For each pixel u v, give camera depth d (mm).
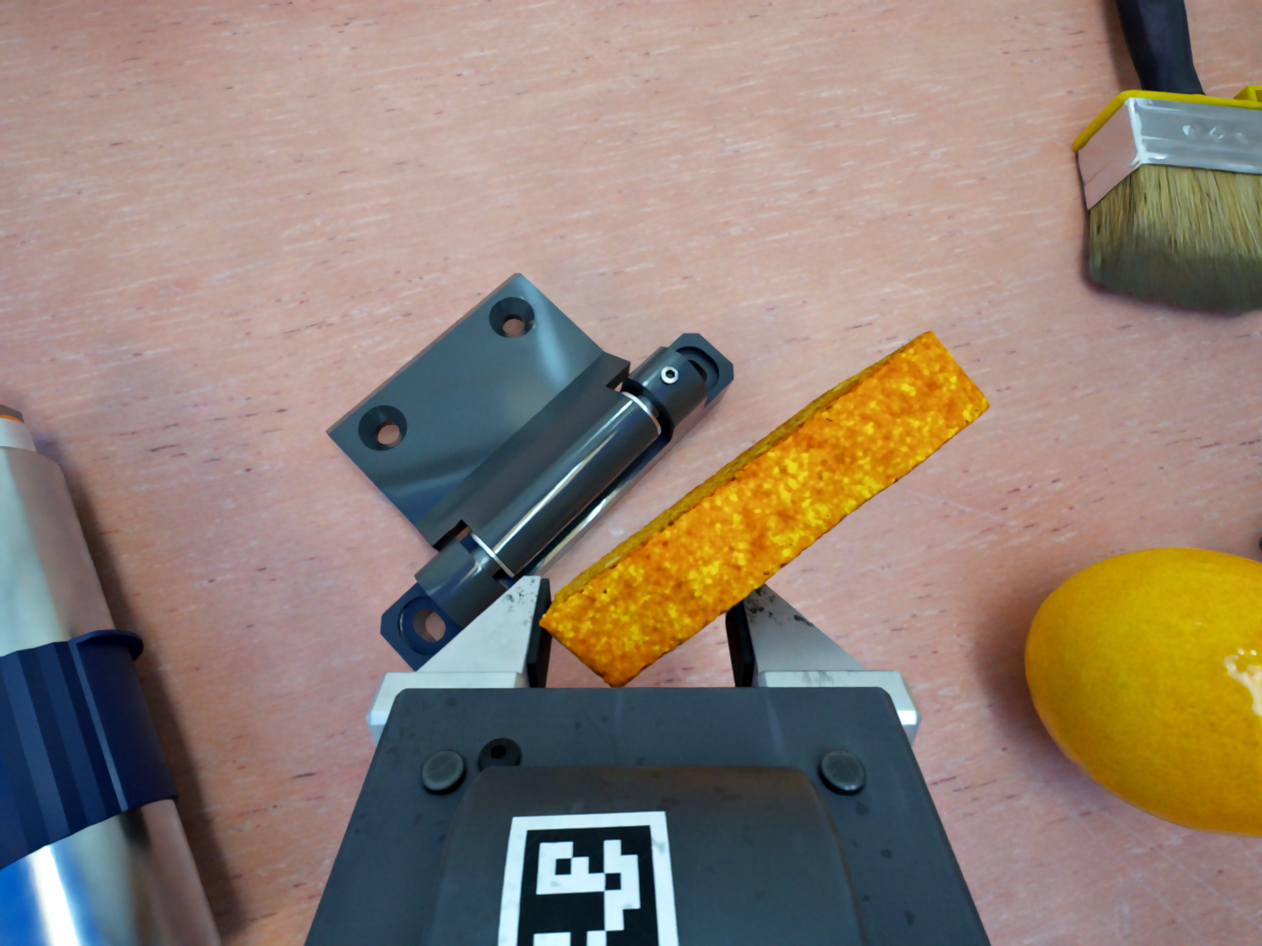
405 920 76
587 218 277
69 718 175
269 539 237
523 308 244
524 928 57
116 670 193
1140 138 265
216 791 215
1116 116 277
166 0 292
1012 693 238
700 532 132
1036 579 250
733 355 265
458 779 89
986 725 235
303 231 268
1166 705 173
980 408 135
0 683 171
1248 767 165
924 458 131
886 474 132
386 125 283
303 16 294
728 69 301
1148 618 181
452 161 280
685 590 129
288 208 270
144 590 230
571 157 284
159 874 173
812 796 70
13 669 174
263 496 240
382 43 293
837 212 285
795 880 60
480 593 195
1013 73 310
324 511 240
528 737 96
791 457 134
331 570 235
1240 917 224
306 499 241
